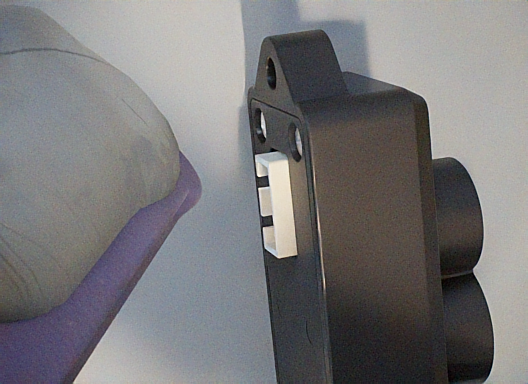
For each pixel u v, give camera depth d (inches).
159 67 4.29
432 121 4.61
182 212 2.63
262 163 4.13
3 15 2.39
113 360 4.43
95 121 2.26
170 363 4.49
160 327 4.46
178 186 2.54
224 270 4.49
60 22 4.17
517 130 4.71
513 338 4.87
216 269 4.48
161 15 4.26
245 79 4.38
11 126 2.04
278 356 4.52
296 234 4.10
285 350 4.43
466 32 4.58
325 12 4.42
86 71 2.39
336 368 4.01
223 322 4.52
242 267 4.50
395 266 4.00
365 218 3.94
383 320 4.02
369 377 4.04
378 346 4.03
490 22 4.60
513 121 4.70
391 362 4.06
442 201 4.16
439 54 4.57
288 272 4.25
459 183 4.20
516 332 4.87
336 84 3.97
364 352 4.02
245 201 4.46
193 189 2.61
